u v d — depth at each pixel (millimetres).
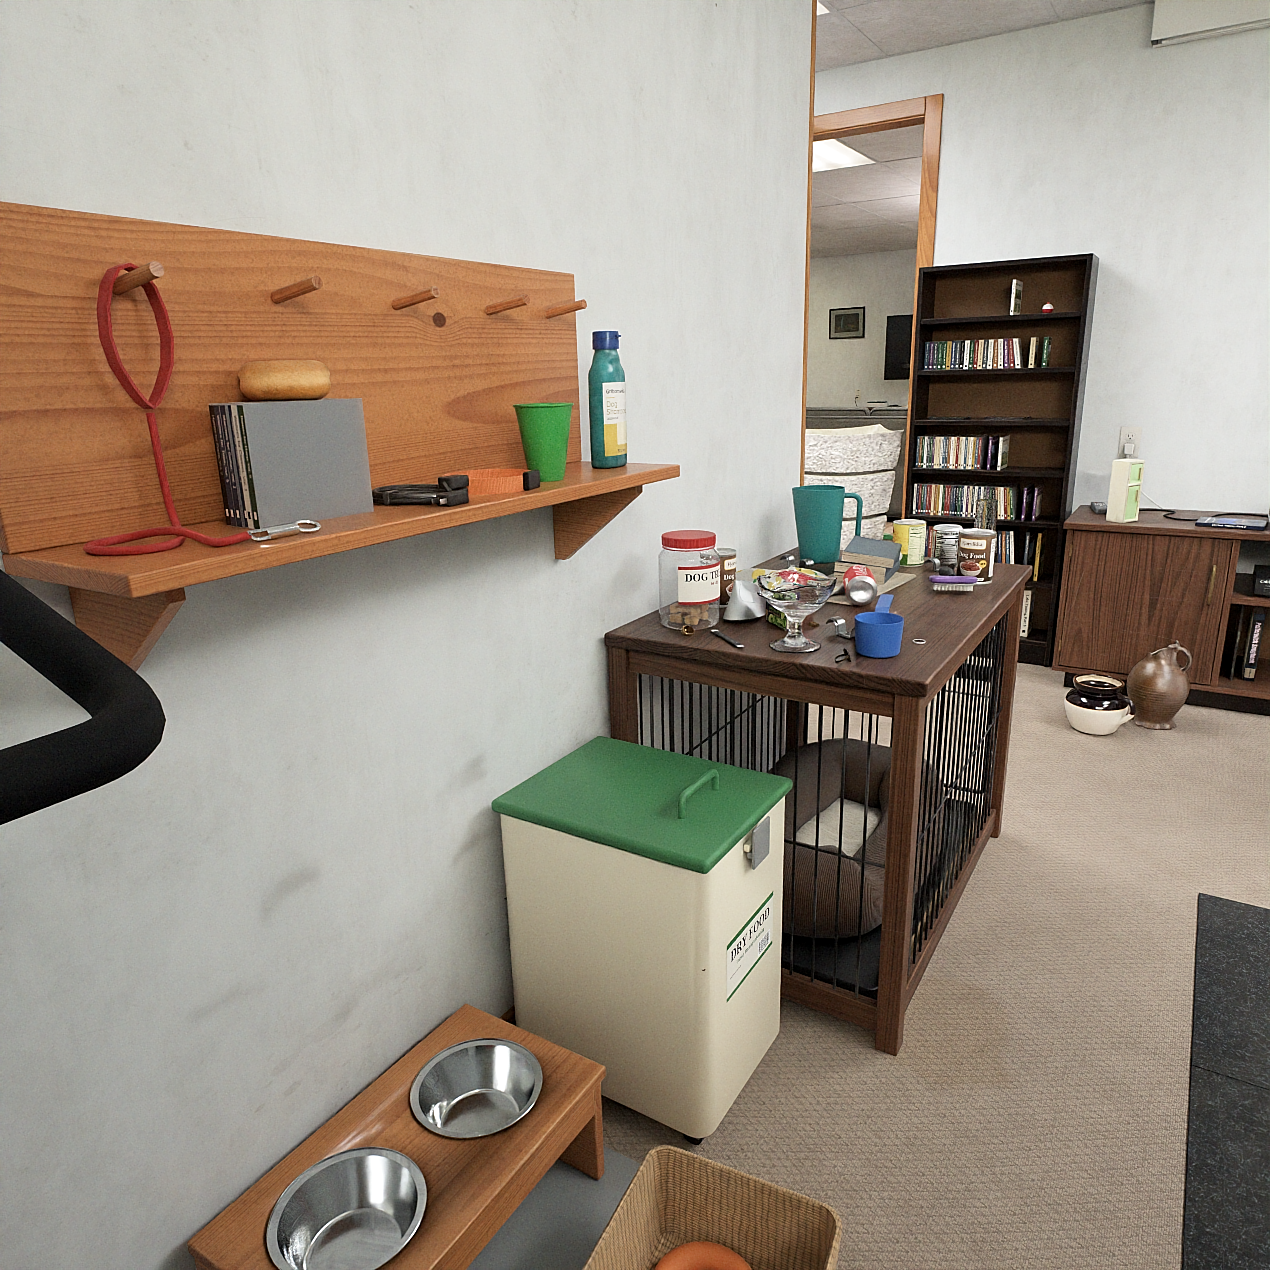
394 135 1140
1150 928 1908
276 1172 1136
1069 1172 1340
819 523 2171
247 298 977
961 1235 1248
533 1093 1249
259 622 1063
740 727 2212
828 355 10086
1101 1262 1205
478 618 1393
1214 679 3033
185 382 930
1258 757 2704
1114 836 2280
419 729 1313
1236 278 3108
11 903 869
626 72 1539
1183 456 3319
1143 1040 1596
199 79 922
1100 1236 1241
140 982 993
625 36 1523
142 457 903
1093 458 3477
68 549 833
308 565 1112
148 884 986
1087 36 3162
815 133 3720
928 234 3580
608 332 1356
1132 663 3154
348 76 1072
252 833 1092
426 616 1296
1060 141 3281
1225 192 3067
